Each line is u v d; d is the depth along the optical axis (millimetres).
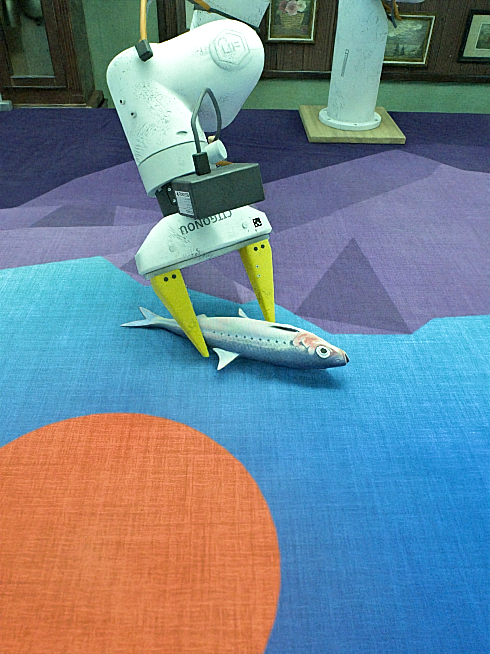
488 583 362
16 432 455
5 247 686
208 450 445
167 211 506
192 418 472
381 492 417
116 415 472
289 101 2209
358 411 482
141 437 454
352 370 523
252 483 421
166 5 1946
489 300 617
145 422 467
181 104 489
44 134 1001
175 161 484
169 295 501
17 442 447
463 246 711
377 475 429
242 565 370
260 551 378
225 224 516
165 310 590
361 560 374
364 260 678
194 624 339
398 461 440
